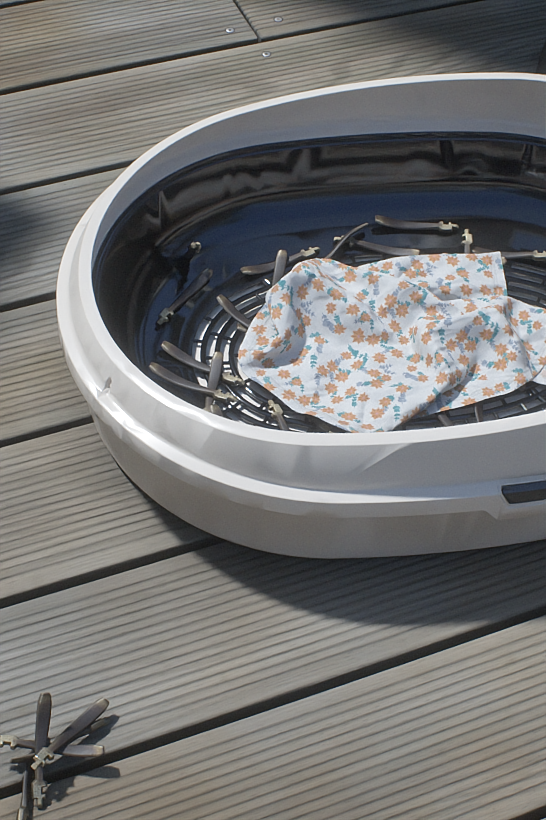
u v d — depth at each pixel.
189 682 1.070
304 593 1.126
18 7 1.599
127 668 1.074
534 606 1.132
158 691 1.063
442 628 1.113
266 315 1.263
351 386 1.219
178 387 1.213
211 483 1.064
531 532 1.144
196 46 1.570
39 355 1.268
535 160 1.350
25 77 1.518
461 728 1.059
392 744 1.047
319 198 1.348
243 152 1.305
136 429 1.084
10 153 1.438
